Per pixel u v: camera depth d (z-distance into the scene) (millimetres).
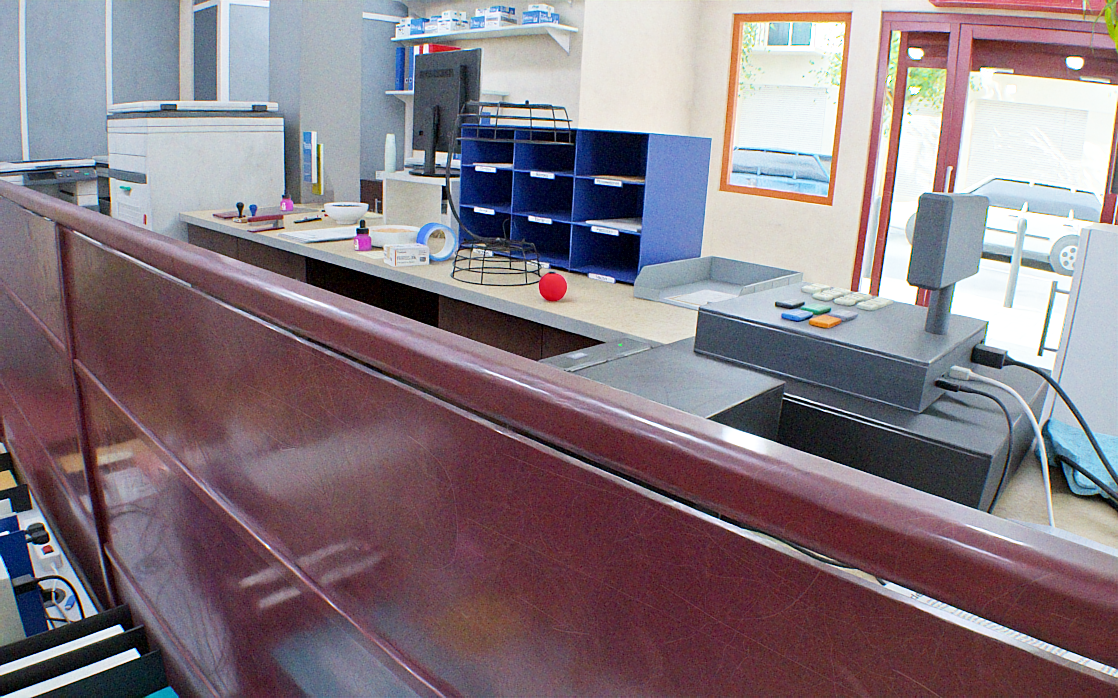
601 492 460
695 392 674
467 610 584
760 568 390
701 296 1701
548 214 2016
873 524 325
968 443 659
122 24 4627
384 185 2449
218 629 1059
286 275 2302
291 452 751
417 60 2421
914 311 948
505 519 530
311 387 694
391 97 5590
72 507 1786
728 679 417
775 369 836
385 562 659
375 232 2105
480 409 503
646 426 411
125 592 1504
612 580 468
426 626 632
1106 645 258
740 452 376
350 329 597
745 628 403
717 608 414
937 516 313
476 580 568
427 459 582
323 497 719
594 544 473
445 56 2297
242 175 3005
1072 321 1407
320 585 765
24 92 4265
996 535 296
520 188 2015
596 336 1428
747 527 663
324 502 720
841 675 365
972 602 297
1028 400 792
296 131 3212
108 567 1553
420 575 622
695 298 1675
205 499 950
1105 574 264
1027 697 298
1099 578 263
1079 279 1371
